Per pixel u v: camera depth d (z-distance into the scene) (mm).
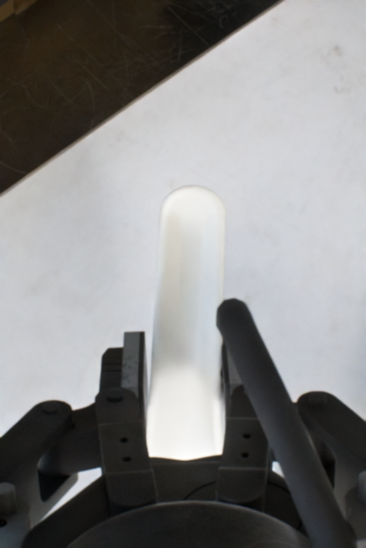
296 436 195
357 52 563
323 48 562
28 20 1109
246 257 548
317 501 187
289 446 194
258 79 558
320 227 552
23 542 318
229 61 557
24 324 537
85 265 542
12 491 333
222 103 555
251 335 210
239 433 345
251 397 204
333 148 557
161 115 552
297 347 545
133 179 548
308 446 194
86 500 329
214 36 1122
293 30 562
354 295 550
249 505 314
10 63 1103
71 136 1100
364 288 551
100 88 1107
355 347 548
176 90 554
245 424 349
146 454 337
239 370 208
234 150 553
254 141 554
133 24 1117
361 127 559
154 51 1115
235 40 559
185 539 272
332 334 547
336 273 551
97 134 549
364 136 559
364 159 558
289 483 192
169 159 550
